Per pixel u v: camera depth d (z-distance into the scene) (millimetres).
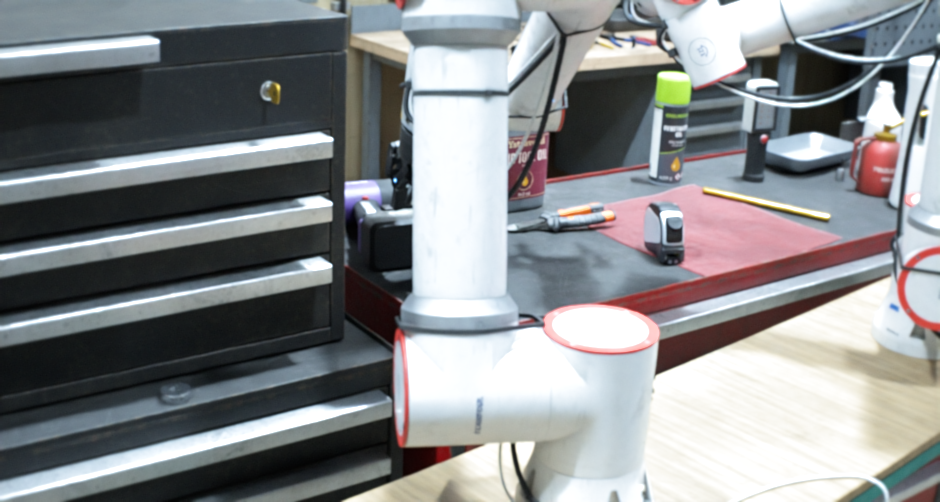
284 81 1422
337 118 1481
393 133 4440
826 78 5815
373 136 4275
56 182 1260
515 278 1763
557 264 1828
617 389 1130
